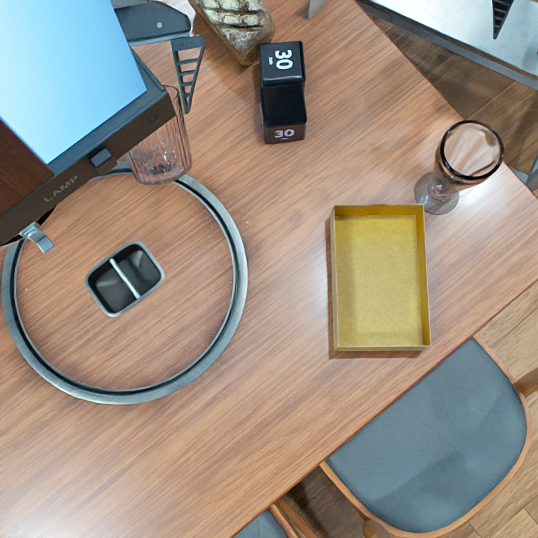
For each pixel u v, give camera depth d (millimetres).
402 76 1060
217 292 999
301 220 1017
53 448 958
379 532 962
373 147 1038
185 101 713
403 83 1058
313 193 1025
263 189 1028
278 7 1088
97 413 966
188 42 680
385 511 1201
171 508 938
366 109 1050
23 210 344
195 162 1039
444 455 1215
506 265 997
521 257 999
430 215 1014
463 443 1219
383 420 1229
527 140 1813
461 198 1018
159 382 974
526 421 1252
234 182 1031
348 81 1060
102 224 1023
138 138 365
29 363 982
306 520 1632
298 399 964
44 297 1002
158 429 960
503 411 1230
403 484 1207
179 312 994
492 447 1217
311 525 1630
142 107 345
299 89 984
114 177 1038
